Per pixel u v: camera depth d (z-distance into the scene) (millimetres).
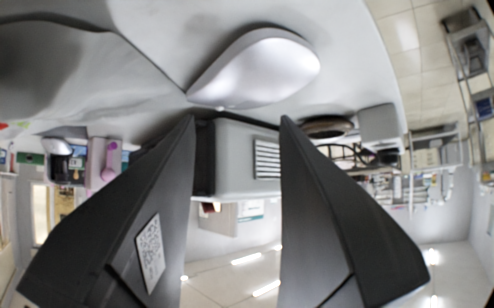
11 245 2798
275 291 3620
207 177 209
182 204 78
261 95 130
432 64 785
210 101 154
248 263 5510
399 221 4359
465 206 2065
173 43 115
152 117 261
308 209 52
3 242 2555
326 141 378
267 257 5887
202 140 221
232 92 130
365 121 188
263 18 90
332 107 201
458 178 2515
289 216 69
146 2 80
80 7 76
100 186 360
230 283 4247
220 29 102
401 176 4560
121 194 50
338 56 110
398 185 4356
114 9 82
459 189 2423
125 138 385
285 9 81
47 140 351
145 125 297
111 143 346
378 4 587
